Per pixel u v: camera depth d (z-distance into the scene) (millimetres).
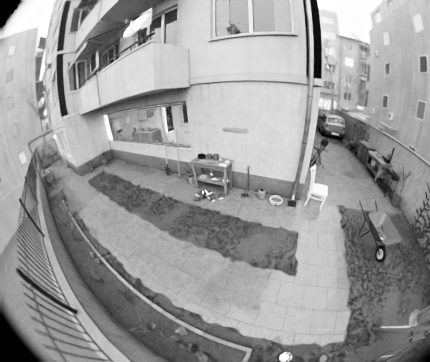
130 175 4888
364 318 973
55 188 3917
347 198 3552
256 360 883
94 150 5357
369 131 5492
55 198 3348
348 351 626
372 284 1428
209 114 3506
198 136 3915
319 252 2308
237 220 3170
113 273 1783
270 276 2041
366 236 2360
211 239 2739
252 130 3317
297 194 3624
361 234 2443
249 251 2492
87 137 4871
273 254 2403
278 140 3201
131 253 2289
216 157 3790
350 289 1524
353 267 1858
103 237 2480
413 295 752
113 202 3552
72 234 2237
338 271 1884
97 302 1123
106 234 2569
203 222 3123
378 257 1764
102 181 4513
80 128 4427
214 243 2658
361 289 1444
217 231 2914
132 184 4372
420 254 1346
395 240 1602
